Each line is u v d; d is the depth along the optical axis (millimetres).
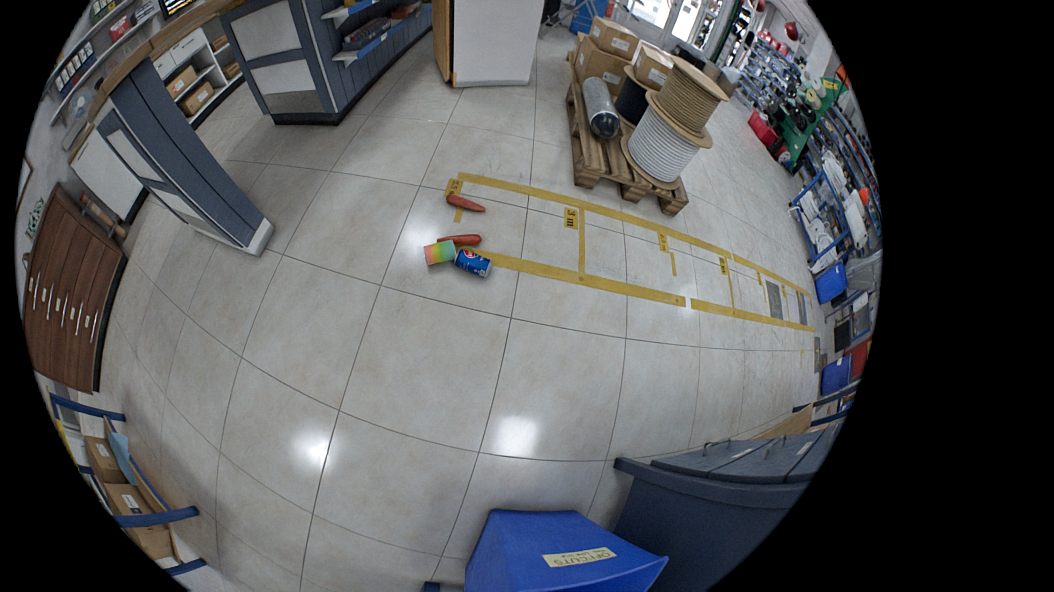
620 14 2546
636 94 1004
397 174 1119
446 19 1053
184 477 409
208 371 692
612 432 628
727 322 758
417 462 617
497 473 596
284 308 838
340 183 1102
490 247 953
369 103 1402
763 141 1732
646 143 891
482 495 559
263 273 899
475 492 566
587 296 861
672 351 738
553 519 443
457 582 359
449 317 836
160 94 314
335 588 285
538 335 804
